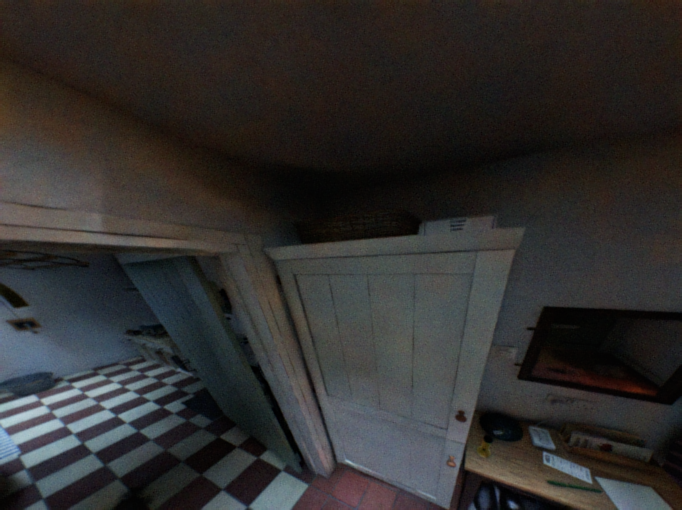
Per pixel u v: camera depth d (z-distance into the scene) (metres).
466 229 0.463
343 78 0.291
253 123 0.377
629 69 0.288
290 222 0.671
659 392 0.638
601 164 0.472
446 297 0.465
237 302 0.623
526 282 0.645
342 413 0.908
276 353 0.701
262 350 0.713
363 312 0.582
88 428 1.543
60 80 0.284
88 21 0.218
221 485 1.112
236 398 1.097
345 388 0.803
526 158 0.515
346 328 0.640
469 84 0.306
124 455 1.308
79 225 0.313
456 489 1.065
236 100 0.325
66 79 0.283
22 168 0.275
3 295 1.069
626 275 0.547
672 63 0.281
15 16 0.213
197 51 0.251
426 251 0.425
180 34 0.232
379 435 0.874
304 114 0.358
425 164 0.546
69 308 2.294
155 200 0.390
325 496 1.047
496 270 0.392
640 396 0.656
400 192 0.662
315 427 0.952
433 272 0.442
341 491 1.068
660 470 0.649
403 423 0.752
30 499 1.065
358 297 0.563
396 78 0.293
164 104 0.330
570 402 0.764
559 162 0.496
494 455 0.737
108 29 0.226
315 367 0.801
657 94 0.333
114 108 0.333
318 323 0.681
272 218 0.612
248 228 0.553
